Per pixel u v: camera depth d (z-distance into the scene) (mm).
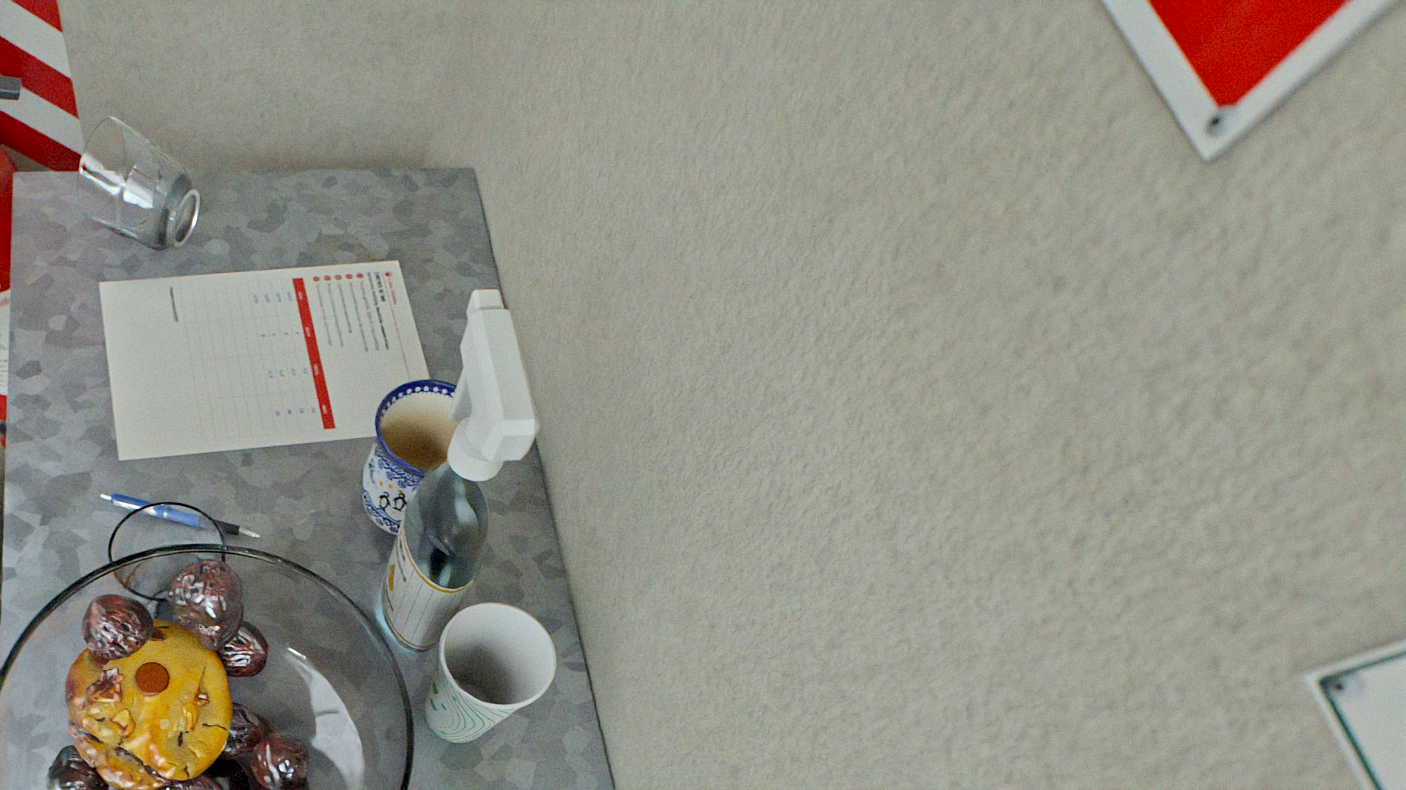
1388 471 201
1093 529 270
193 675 510
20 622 636
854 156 357
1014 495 296
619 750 609
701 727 502
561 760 621
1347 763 212
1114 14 250
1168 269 244
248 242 780
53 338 729
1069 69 268
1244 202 226
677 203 490
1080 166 267
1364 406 205
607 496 601
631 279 547
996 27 291
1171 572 249
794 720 419
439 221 802
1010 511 298
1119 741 266
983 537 309
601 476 608
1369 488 205
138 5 828
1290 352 218
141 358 726
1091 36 261
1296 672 221
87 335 732
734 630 463
